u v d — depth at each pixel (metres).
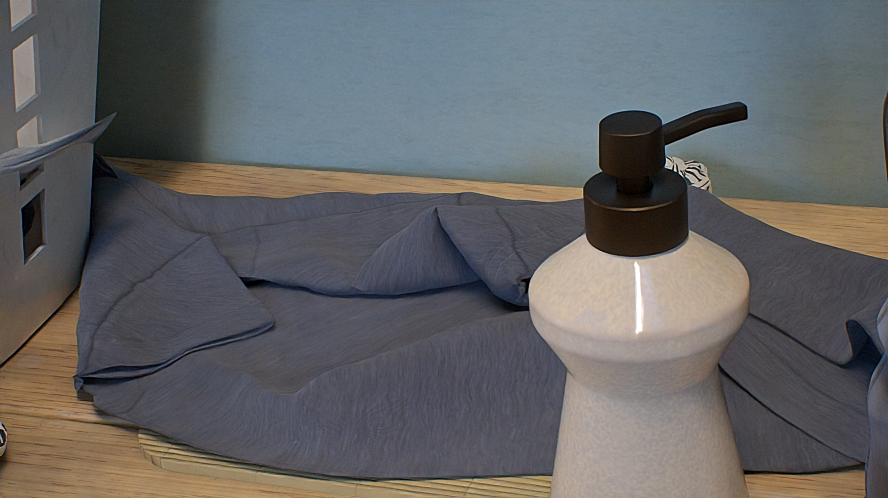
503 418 0.743
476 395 0.748
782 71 0.887
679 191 0.571
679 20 0.892
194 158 1.017
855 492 0.692
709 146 0.917
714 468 0.600
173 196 0.932
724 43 0.890
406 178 0.961
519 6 0.915
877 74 0.873
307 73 0.970
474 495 0.705
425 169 0.974
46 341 0.844
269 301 0.844
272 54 0.971
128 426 0.781
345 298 0.842
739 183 0.921
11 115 0.784
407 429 0.734
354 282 0.836
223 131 1.003
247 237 0.889
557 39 0.916
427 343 0.756
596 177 0.585
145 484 0.737
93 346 0.808
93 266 0.870
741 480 0.615
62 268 0.860
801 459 0.710
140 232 0.896
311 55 0.964
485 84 0.940
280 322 0.827
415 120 0.962
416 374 0.745
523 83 0.933
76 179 0.856
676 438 0.590
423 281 0.830
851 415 0.728
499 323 0.772
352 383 0.737
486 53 0.932
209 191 0.967
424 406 0.741
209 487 0.732
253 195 0.959
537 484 0.707
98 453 0.760
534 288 0.591
